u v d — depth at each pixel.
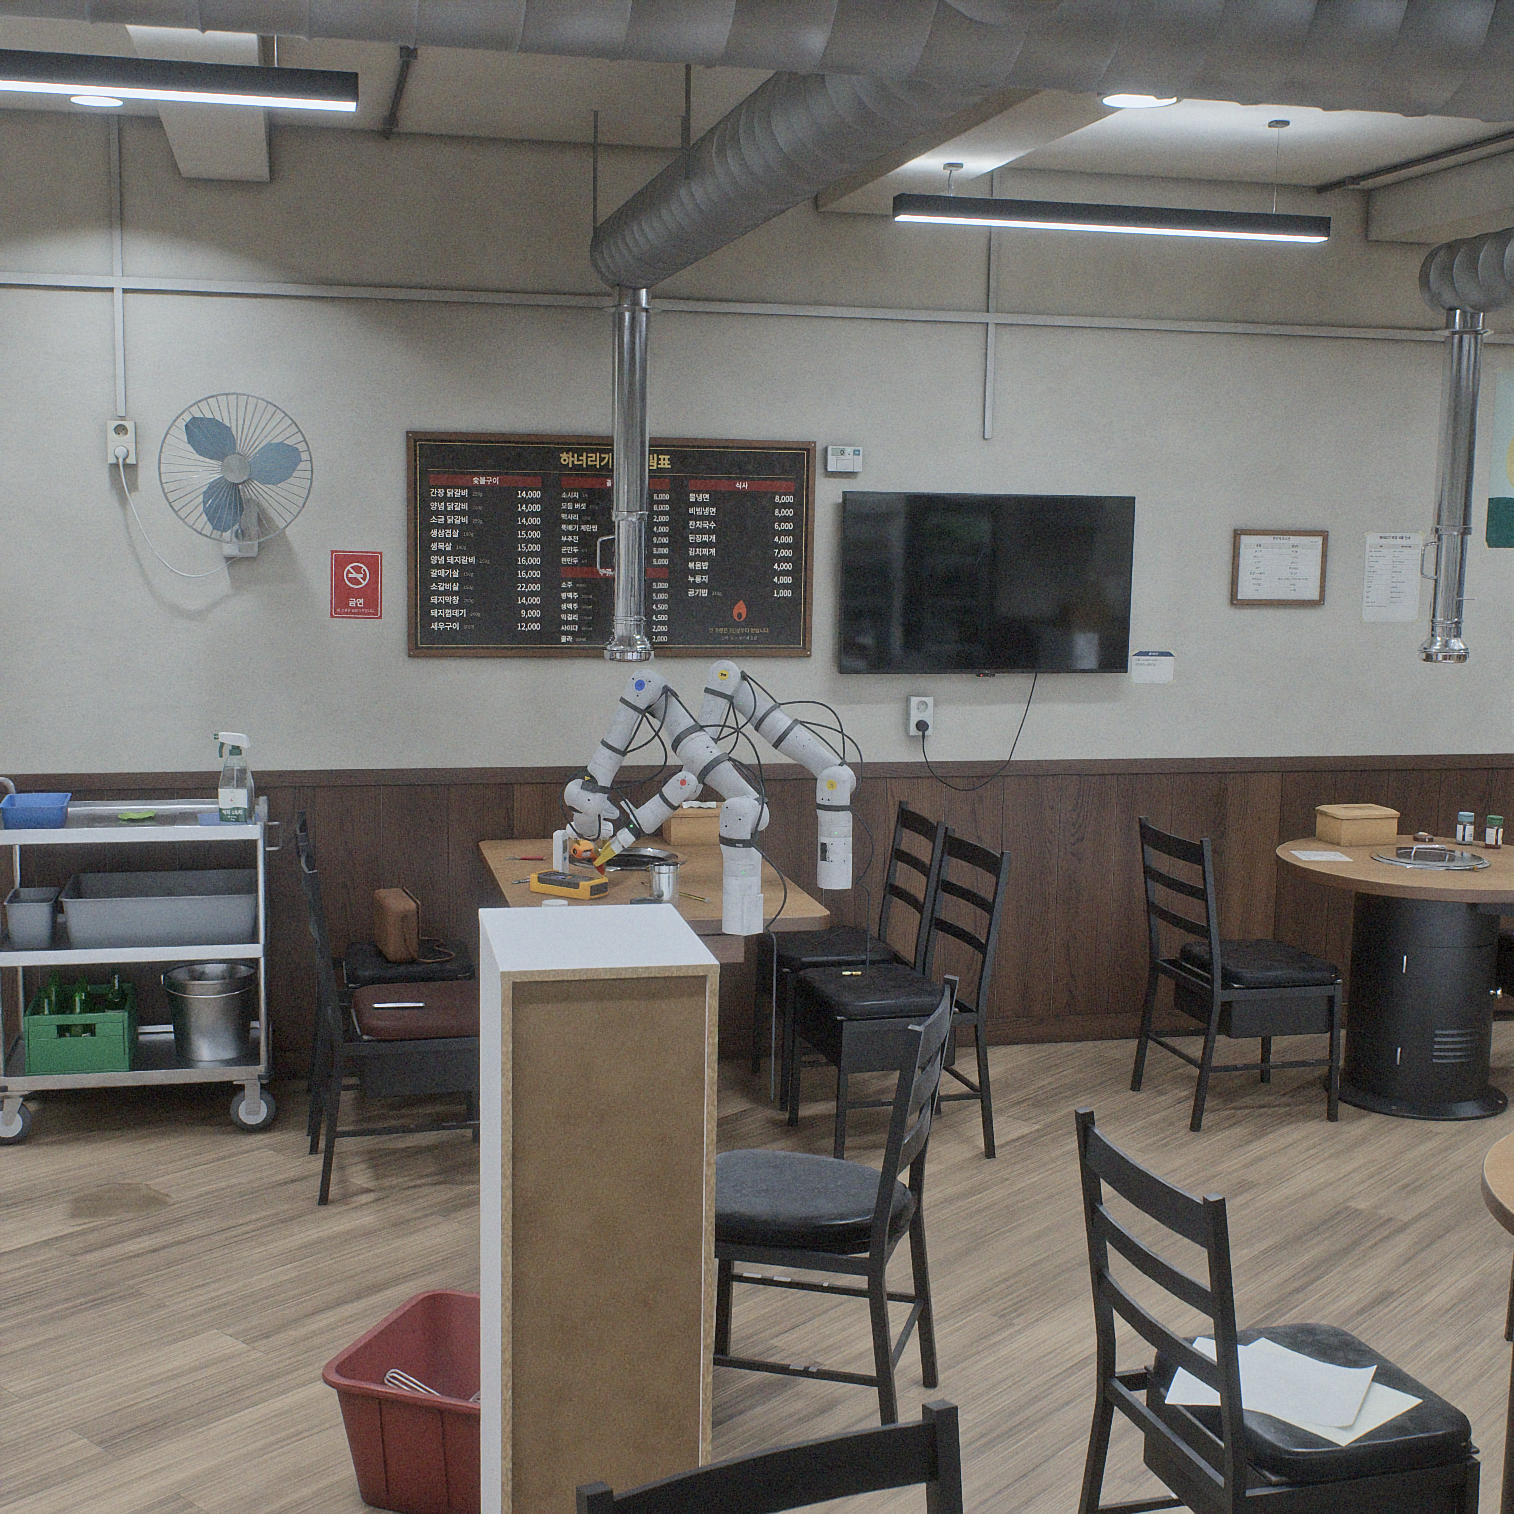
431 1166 5.198
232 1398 3.855
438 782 5.910
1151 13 2.358
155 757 5.716
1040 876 6.407
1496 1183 3.081
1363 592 6.528
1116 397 6.236
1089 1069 6.197
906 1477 2.018
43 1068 5.336
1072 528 6.183
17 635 5.583
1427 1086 5.790
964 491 6.165
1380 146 5.567
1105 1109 5.791
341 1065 4.869
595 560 5.917
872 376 6.046
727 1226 3.611
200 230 5.545
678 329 5.890
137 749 5.701
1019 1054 6.350
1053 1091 5.959
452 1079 4.976
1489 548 6.613
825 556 6.091
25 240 5.445
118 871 5.738
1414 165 5.746
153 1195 4.949
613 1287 2.729
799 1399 3.895
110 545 5.606
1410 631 6.588
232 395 5.626
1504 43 2.468
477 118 5.396
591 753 6.008
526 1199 2.685
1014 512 6.132
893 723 6.217
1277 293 6.312
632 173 5.796
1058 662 6.235
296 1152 5.288
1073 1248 4.709
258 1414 3.791
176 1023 5.511
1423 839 6.213
